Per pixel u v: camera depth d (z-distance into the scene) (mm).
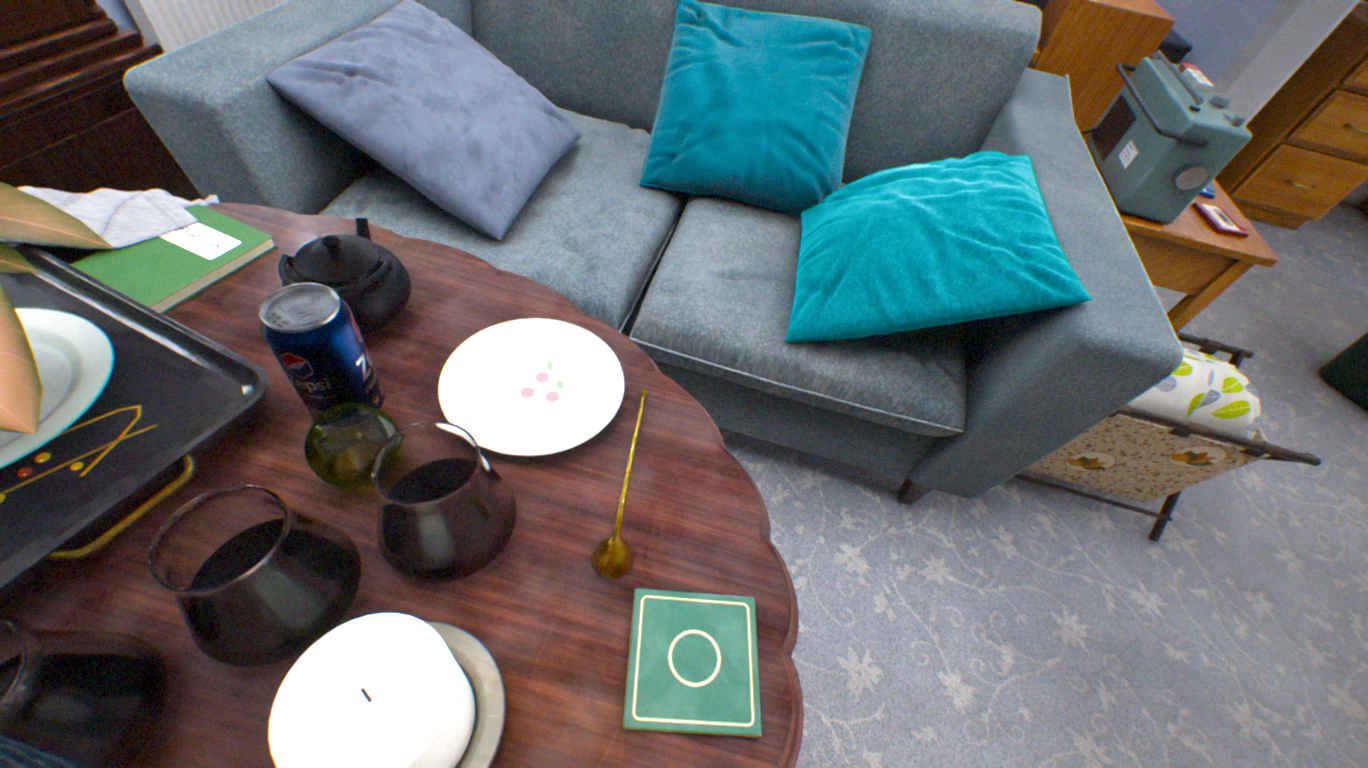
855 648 1056
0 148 940
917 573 1174
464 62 1002
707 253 1040
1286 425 1658
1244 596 1256
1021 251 777
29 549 375
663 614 423
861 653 1051
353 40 918
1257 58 2009
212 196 658
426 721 284
